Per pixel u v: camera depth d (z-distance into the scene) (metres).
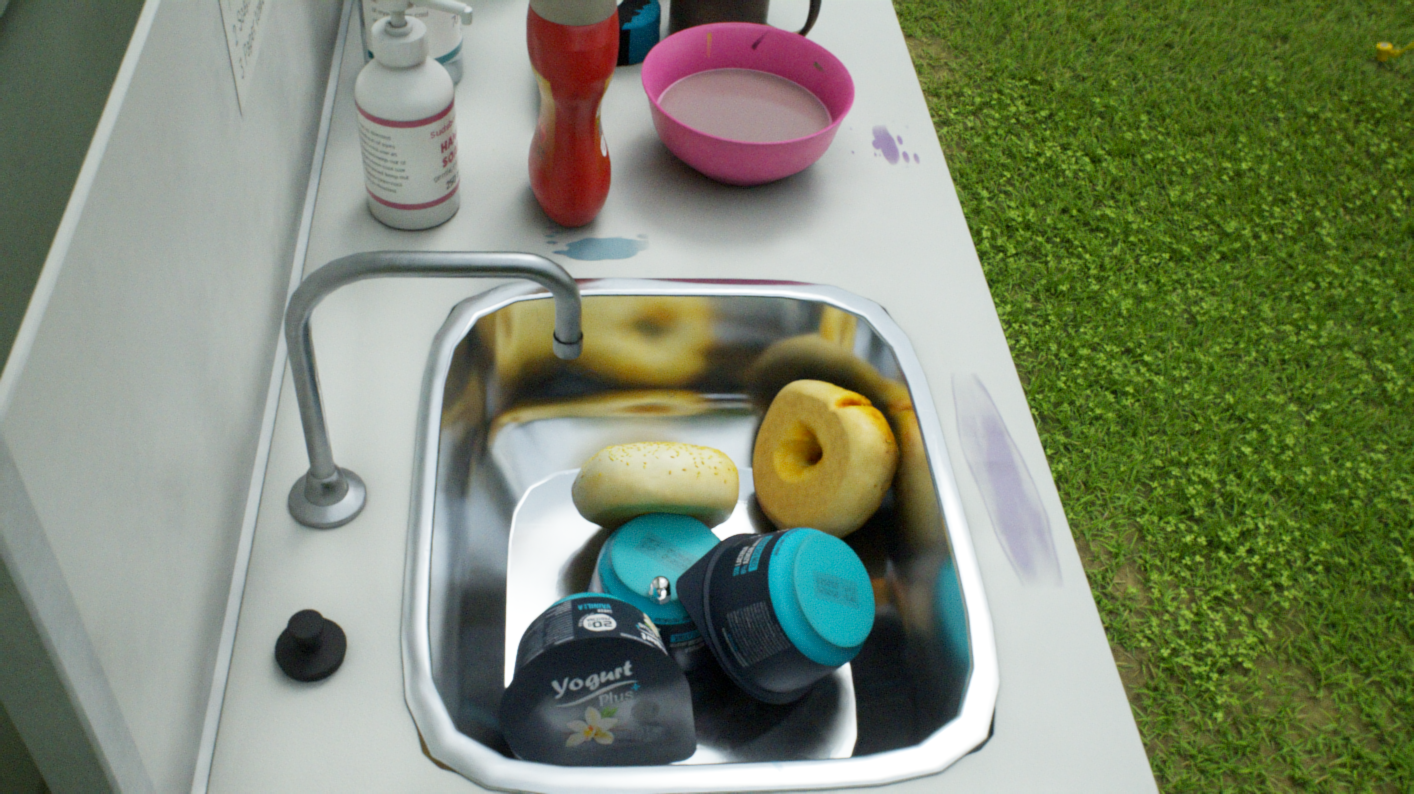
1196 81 2.630
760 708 0.819
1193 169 2.423
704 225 0.939
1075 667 0.709
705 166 0.932
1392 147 2.515
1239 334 2.122
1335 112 2.558
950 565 0.754
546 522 0.903
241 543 0.743
